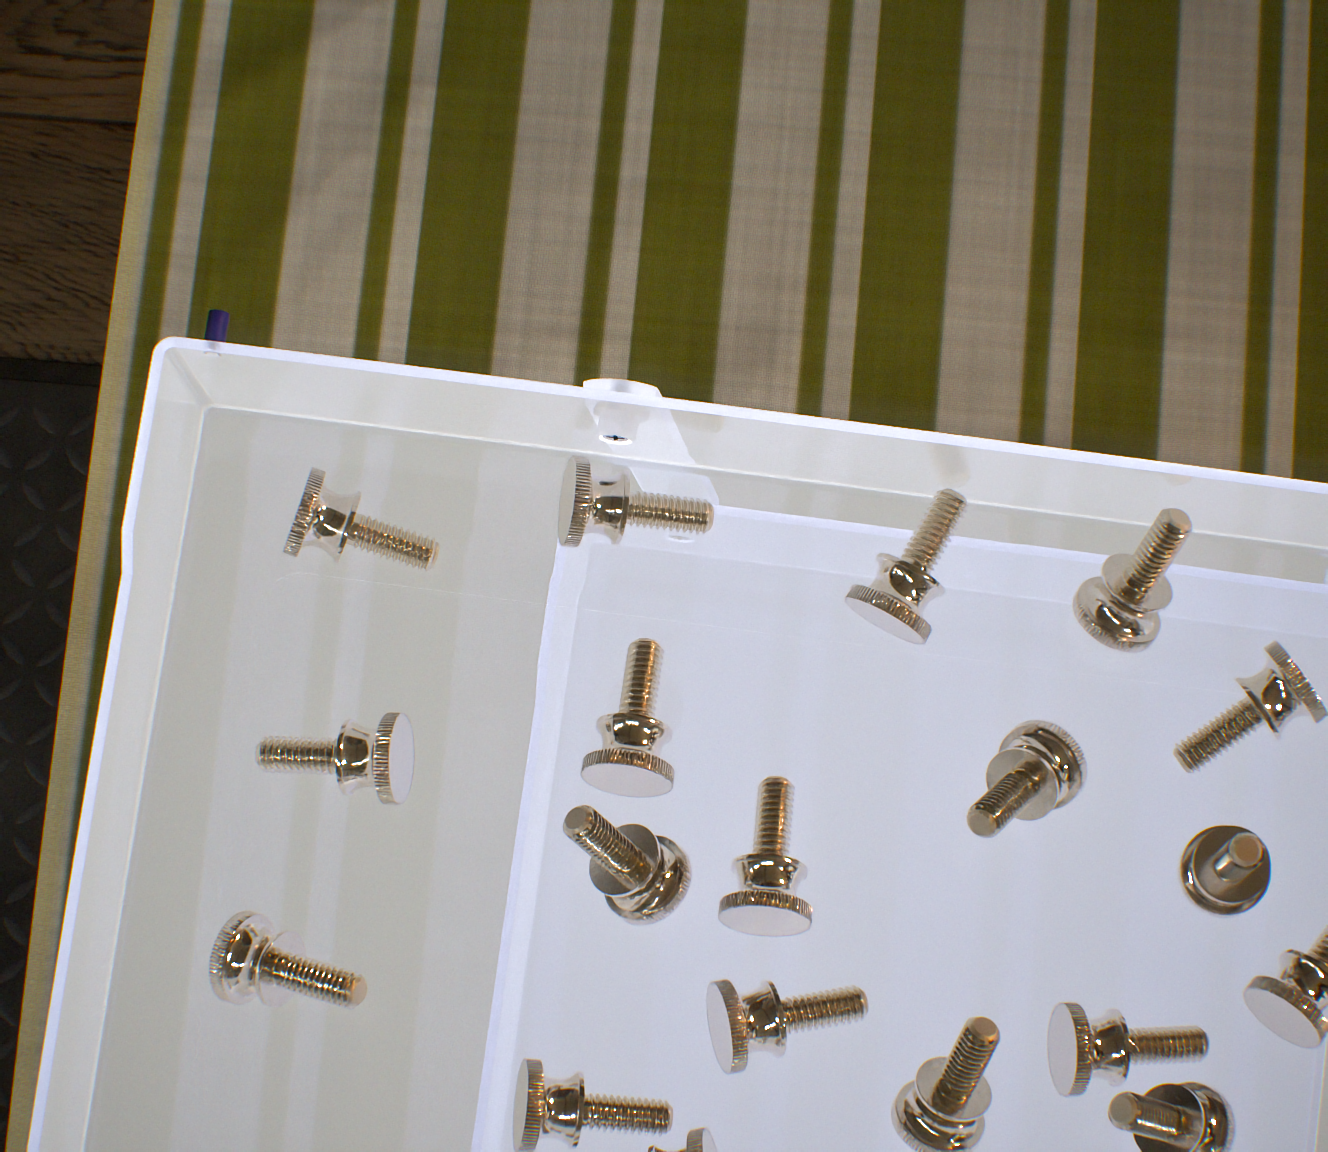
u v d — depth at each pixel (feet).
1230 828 2.319
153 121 2.799
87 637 2.704
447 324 2.759
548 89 2.803
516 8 2.819
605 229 2.776
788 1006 2.299
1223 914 2.333
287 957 2.285
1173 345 2.753
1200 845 2.316
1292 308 2.760
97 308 5.694
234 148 2.793
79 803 2.674
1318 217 2.777
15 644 5.554
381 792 2.317
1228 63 2.807
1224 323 2.757
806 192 2.783
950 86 2.803
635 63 2.808
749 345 2.754
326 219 2.779
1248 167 2.787
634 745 2.322
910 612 2.331
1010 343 2.754
